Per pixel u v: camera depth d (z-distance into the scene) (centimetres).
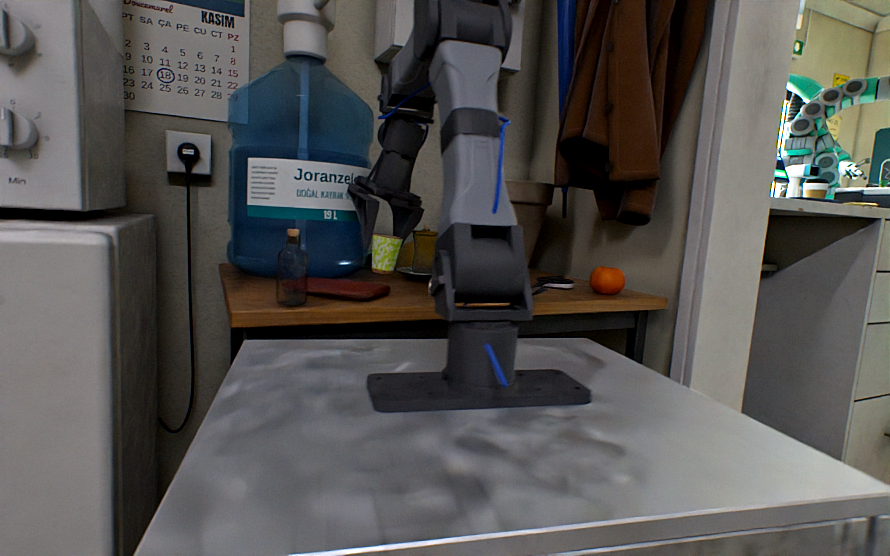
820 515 31.0
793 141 212.8
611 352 62.7
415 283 92.3
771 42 87.1
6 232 45.4
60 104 54.3
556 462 33.5
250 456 32.0
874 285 122.6
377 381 44.5
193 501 26.9
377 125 116.9
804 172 171.8
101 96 66.9
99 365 49.4
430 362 54.2
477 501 28.4
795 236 136.7
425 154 123.0
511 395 42.9
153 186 99.2
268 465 31.0
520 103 132.5
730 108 85.0
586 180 102.6
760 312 145.3
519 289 44.5
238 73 102.5
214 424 36.2
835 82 437.3
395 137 76.0
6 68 52.1
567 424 39.9
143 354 77.5
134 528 68.4
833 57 431.7
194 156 95.8
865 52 450.4
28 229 48.1
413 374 46.9
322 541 24.3
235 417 37.6
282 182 82.8
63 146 54.9
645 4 89.8
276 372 48.1
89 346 48.8
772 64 88.0
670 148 95.2
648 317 99.8
